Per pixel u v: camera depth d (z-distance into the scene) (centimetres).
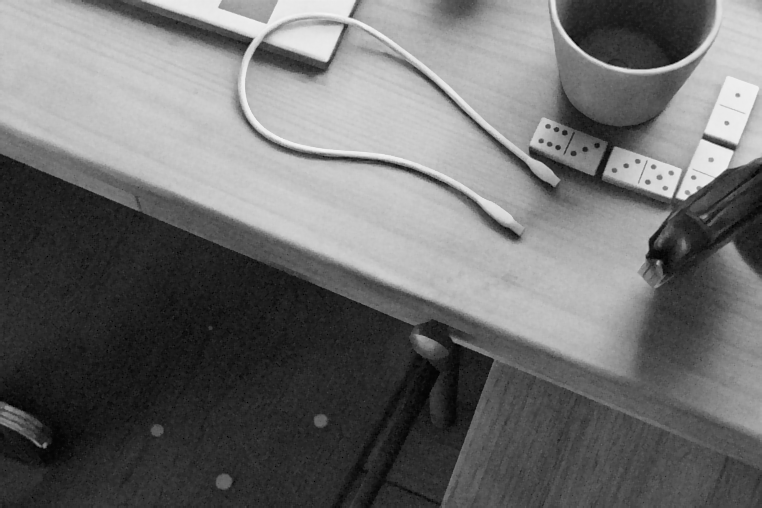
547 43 112.7
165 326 135.2
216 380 133.2
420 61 112.3
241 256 137.6
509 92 111.2
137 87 111.7
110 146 109.9
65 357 134.2
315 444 131.0
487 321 104.6
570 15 108.4
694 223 96.2
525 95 111.1
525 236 106.9
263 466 130.3
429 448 177.9
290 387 132.9
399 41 112.9
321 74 111.9
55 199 140.0
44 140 110.2
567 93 109.6
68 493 129.6
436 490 176.0
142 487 129.7
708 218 96.5
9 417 123.6
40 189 140.4
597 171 108.7
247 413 132.1
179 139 110.1
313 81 111.7
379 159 108.9
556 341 103.9
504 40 112.9
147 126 110.5
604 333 104.1
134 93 111.5
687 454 130.3
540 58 112.3
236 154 109.5
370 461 177.4
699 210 96.5
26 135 110.5
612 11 110.9
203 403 132.4
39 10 114.3
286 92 111.4
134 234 138.6
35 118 110.8
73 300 136.2
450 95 110.8
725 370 103.0
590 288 105.4
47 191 140.3
